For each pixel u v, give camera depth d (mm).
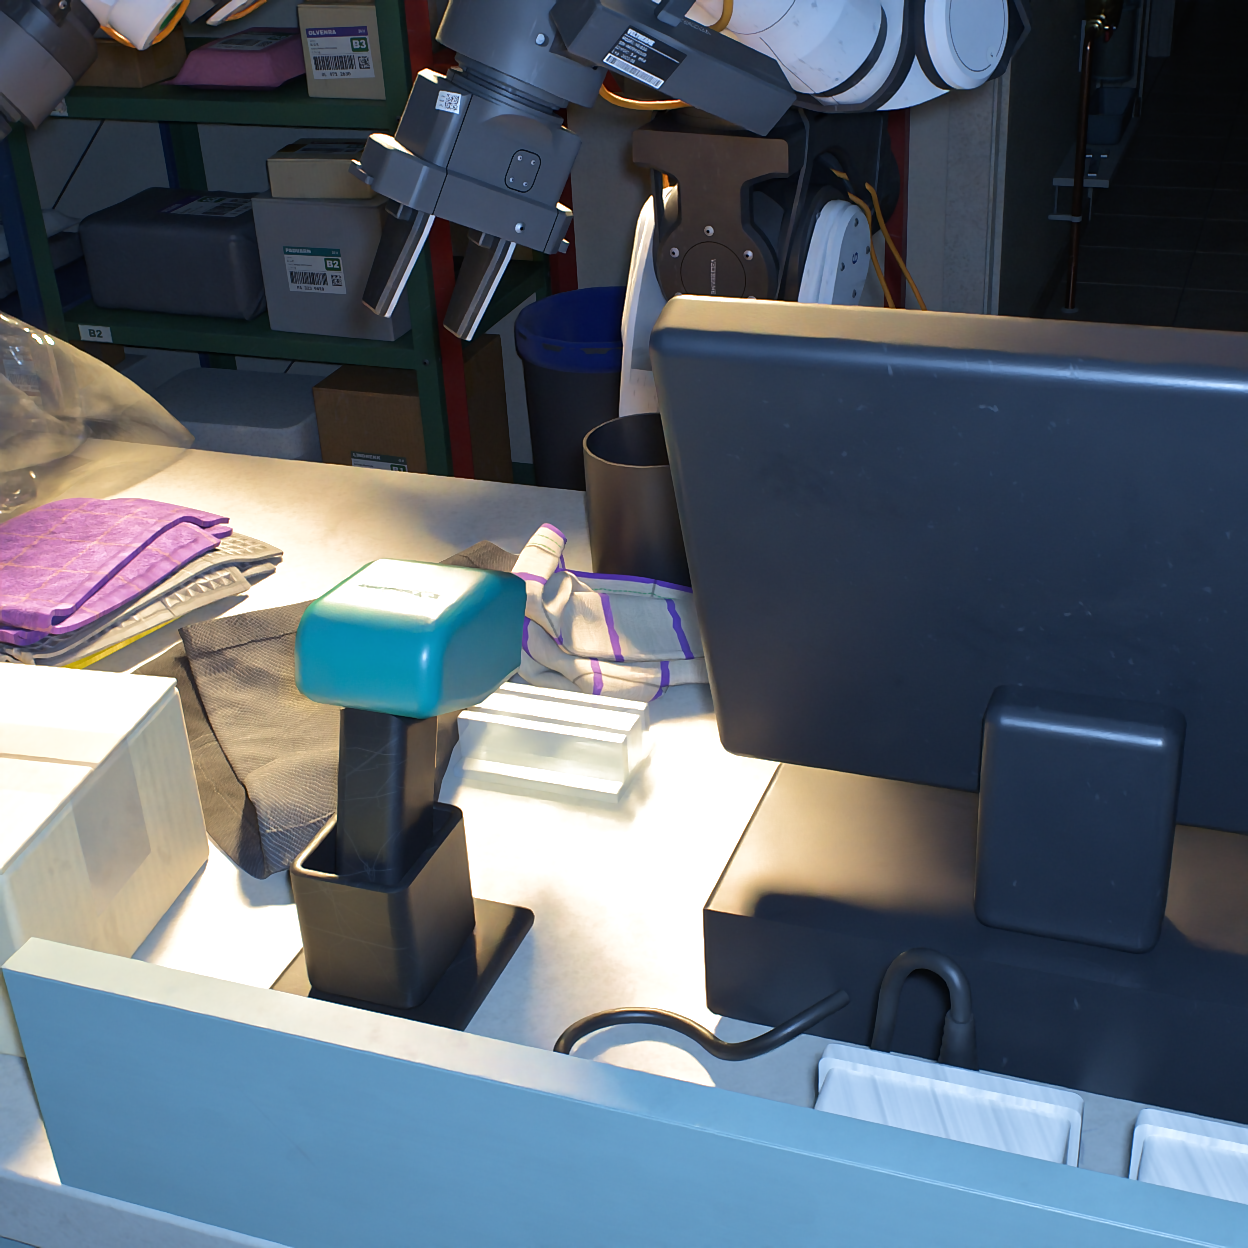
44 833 718
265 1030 594
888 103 1059
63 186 3328
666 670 964
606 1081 562
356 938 724
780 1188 543
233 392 3074
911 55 1034
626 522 1018
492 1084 566
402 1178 604
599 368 2659
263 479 1264
